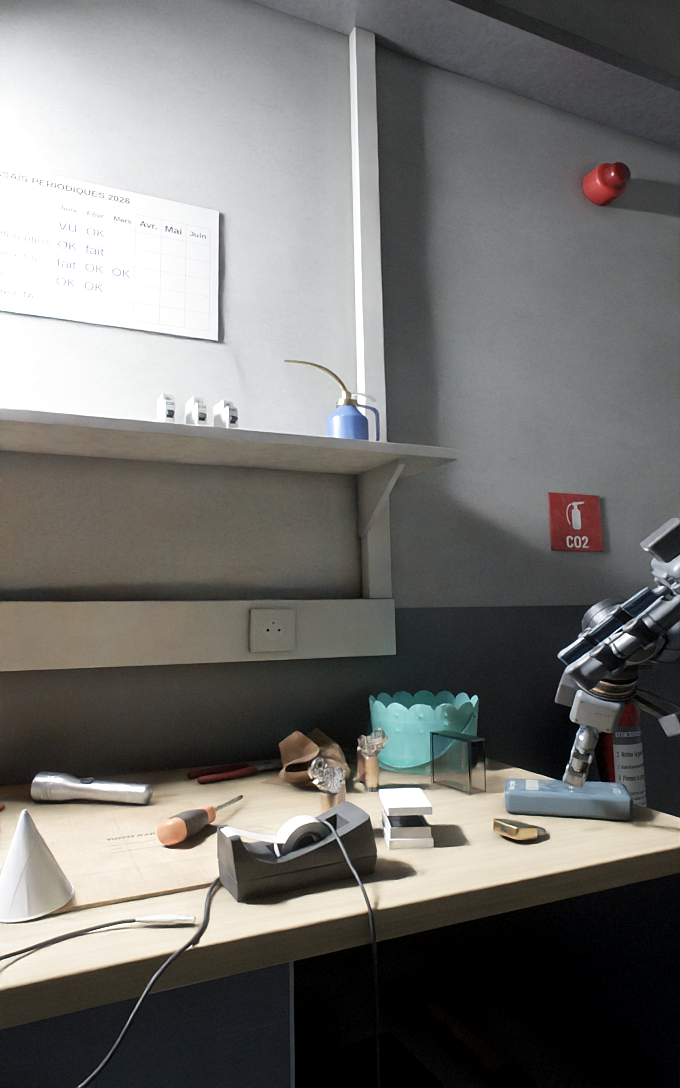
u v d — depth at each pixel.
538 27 1.546
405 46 1.563
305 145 1.450
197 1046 0.562
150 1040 0.548
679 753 1.637
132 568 1.195
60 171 1.236
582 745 0.811
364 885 0.668
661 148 1.910
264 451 1.170
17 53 1.233
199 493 1.260
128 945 0.553
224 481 1.282
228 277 1.339
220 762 1.208
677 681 1.666
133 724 1.159
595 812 0.861
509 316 1.610
